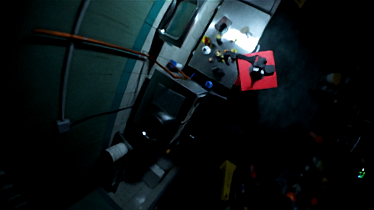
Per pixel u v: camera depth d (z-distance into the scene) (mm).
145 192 1936
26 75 329
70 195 1018
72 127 723
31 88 375
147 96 1140
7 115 286
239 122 2267
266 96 2004
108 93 880
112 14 544
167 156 2006
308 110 1688
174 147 1861
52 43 376
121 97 1040
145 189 1990
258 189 1834
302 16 1439
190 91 971
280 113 1931
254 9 1179
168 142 1147
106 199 1488
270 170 2103
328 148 1106
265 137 2095
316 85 1425
